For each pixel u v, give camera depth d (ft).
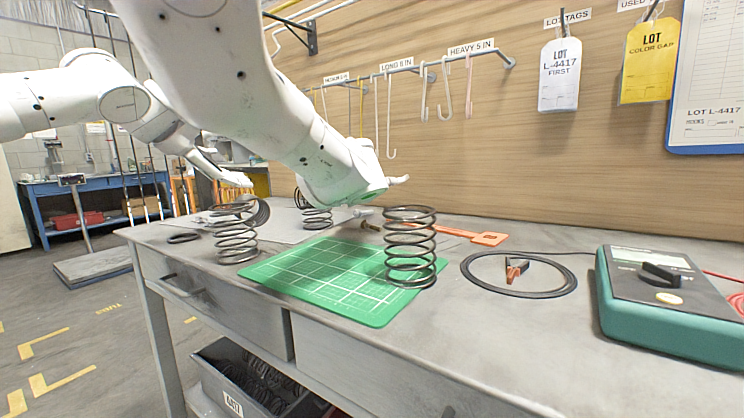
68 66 1.456
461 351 0.957
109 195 14.872
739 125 1.560
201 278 2.012
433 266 1.449
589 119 1.973
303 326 1.424
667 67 1.473
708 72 1.590
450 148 2.559
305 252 1.881
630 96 1.577
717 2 1.530
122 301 7.416
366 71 2.898
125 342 5.784
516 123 2.228
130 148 15.438
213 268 1.741
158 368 3.023
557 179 2.144
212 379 3.029
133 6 0.555
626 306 0.926
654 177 1.843
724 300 0.903
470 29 2.288
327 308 1.227
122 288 8.141
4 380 4.953
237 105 0.787
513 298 1.250
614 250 1.313
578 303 1.188
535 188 2.238
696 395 0.757
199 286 2.058
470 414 0.971
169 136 2.034
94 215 13.150
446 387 1.006
